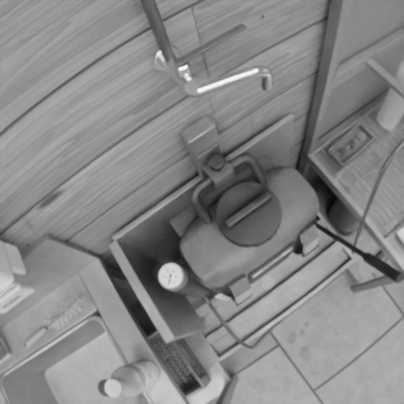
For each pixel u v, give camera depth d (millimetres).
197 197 661
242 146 759
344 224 1387
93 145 498
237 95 620
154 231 828
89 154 508
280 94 712
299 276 1048
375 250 1454
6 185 439
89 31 331
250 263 676
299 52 611
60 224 612
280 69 626
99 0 304
